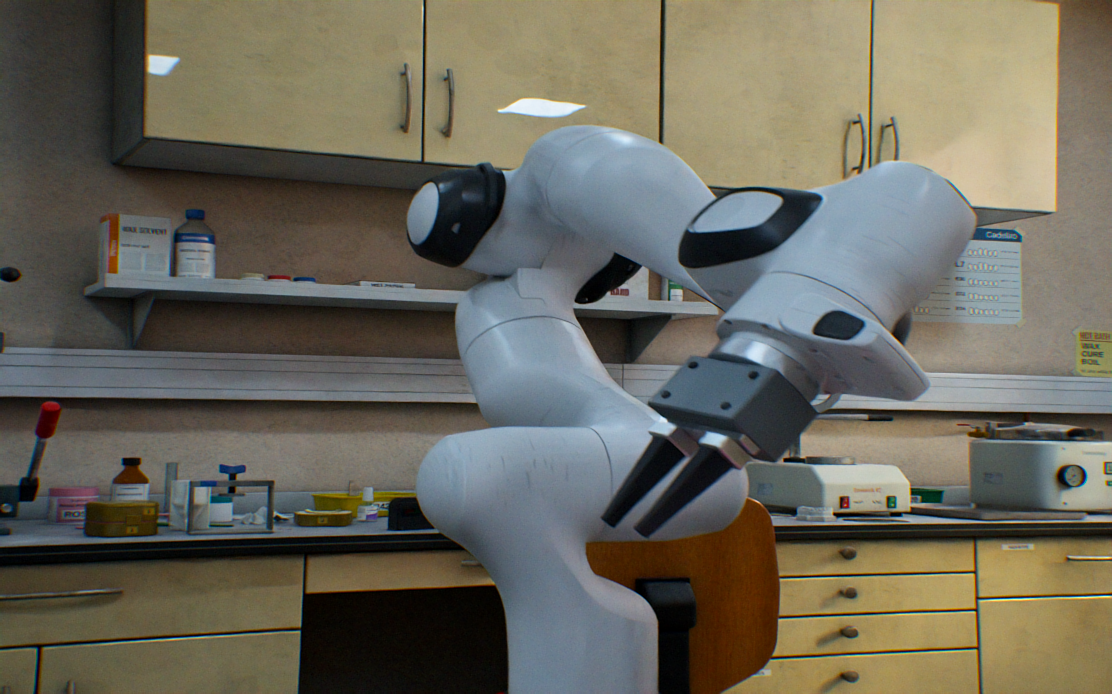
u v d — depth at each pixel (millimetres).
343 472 3135
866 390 882
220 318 3055
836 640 2846
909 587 2923
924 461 3744
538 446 1128
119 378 2908
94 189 2975
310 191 3150
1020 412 3876
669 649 2027
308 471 3106
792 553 2822
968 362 3821
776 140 3248
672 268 1172
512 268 1335
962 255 3836
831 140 3306
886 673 2886
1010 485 3389
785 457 3581
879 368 845
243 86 2779
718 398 869
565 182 1191
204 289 2825
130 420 2970
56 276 2934
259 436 3069
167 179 3033
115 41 2982
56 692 2281
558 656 1118
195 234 2900
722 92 3200
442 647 3128
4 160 2913
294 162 2930
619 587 1157
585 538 1134
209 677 2371
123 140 2877
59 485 2909
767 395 862
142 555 2322
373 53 2886
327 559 2458
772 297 892
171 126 2720
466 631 3152
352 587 2472
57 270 2936
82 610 2302
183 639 2359
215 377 2982
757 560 2124
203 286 2825
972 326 3835
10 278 2568
